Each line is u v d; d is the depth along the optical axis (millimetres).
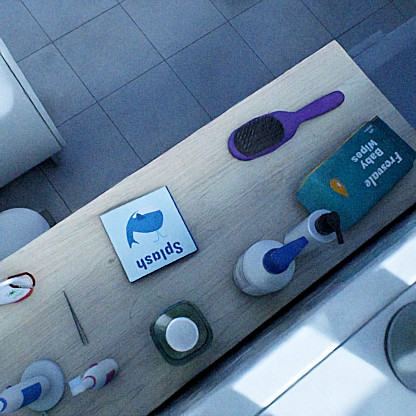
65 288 735
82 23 1796
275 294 753
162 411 704
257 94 839
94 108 1714
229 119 823
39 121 1333
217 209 782
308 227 636
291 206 791
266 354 384
